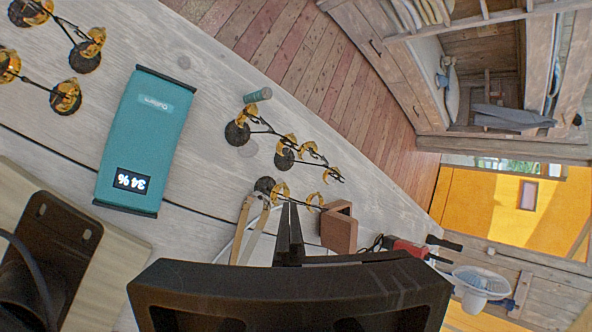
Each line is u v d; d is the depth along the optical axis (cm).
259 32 115.5
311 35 138.8
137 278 5.0
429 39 168.8
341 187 38.3
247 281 5.7
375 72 188.5
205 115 23.2
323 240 32.8
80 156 15.5
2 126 10.6
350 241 28.4
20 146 11.7
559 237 156.5
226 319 6.1
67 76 13.8
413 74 163.8
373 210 46.2
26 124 11.9
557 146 124.9
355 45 168.3
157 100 17.9
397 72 171.5
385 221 50.6
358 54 171.4
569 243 144.7
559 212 166.1
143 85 16.9
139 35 17.5
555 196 175.9
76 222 13.7
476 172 279.7
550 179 187.2
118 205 16.7
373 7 121.0
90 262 15.0
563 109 96.7
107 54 15.9
